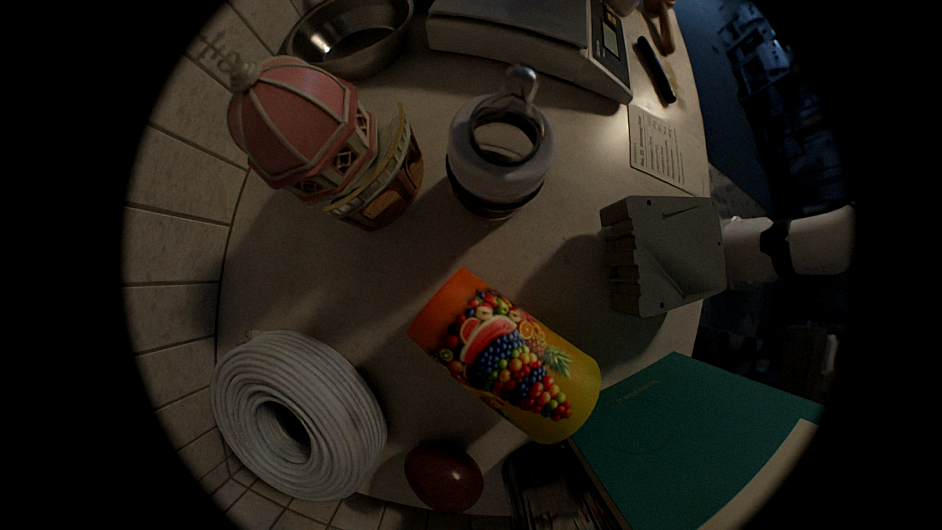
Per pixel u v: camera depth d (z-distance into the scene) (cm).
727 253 33.9
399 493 16.7
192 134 9.5
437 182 19.0
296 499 16.3
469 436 18.0
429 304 12.1
